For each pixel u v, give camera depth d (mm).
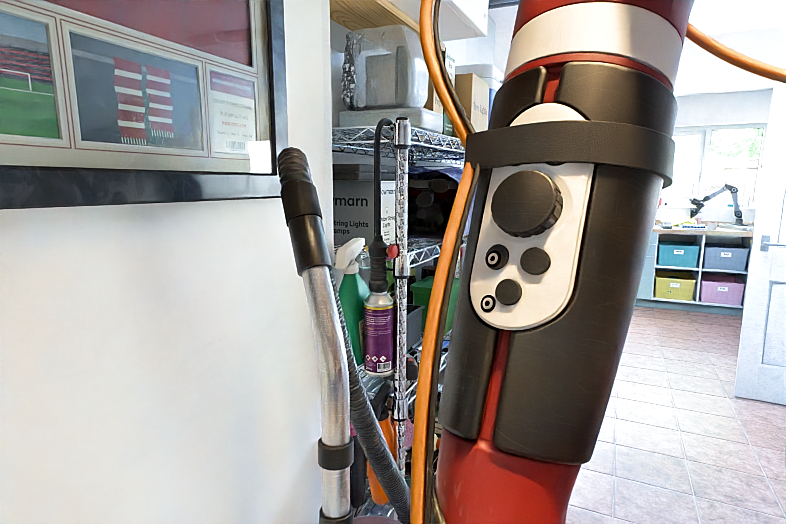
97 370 592
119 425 625
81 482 587
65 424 564
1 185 459
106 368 602
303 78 913
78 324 568
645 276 5608
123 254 611
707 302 5450
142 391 650
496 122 261
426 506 224
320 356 550
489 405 226
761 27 3205
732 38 3435
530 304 220
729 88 5281
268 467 905
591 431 228
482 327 231
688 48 3669
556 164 227
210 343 751
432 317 239
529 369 217
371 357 1031
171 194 623
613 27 236
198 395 738
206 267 732
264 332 864
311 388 1014
